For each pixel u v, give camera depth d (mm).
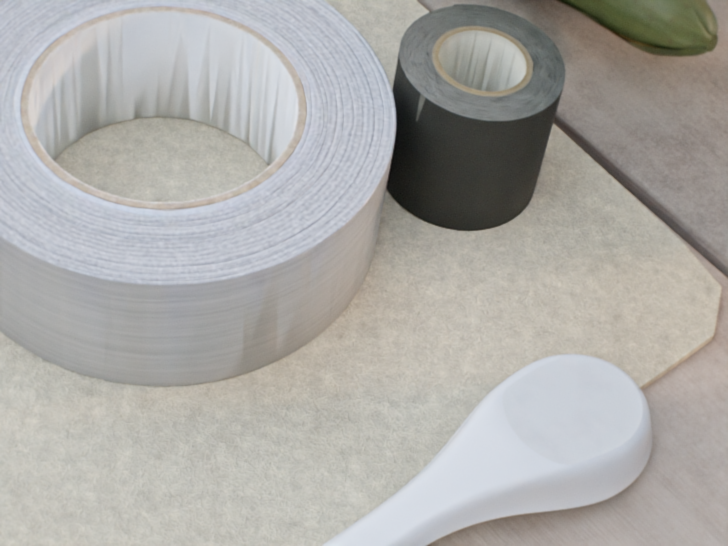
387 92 460
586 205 503
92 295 412
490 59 484
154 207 422
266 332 436
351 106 455
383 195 454
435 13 479
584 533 430
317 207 429
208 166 495
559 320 472
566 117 533
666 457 449
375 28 544
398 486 430
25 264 413
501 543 426
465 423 422
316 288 437
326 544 405
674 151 528
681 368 470
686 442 453
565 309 475
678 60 558
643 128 533
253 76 479
